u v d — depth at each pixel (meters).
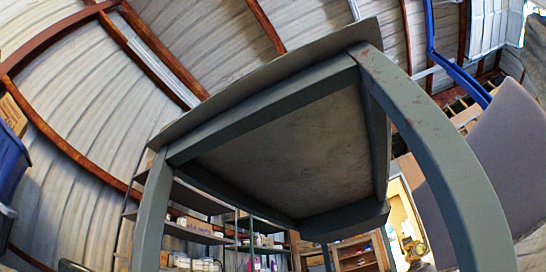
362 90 0.356
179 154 0.412
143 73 2.317
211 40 2.911
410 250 1.468
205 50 3.016
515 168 0.190
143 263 0.239
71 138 1.055
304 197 0.801
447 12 2.551
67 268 0.326
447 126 0.140
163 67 2.788
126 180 1.556
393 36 3.261
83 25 1.255
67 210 0.781
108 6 1.534
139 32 2.289
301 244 3.503
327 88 0.314
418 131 0.159
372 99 0.339
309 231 0.979
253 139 0.484
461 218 0.089
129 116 1.889
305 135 0.490
